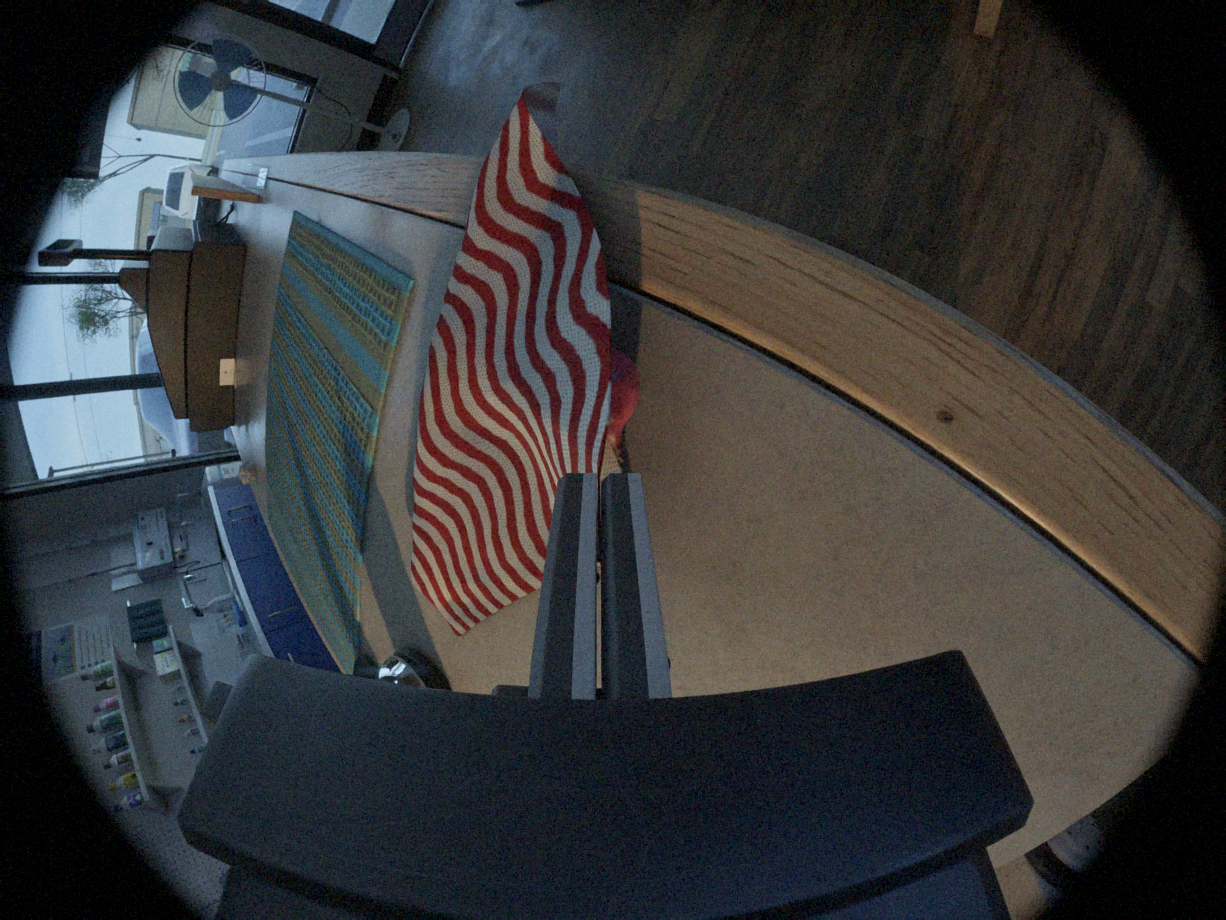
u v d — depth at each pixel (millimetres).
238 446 705
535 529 199
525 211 171
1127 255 450
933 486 110
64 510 1215
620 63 1017
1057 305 577
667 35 916
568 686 50
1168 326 421
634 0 934
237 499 1704
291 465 426
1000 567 99
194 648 1337
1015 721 95
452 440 217
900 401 113
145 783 711
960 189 645
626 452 169
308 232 339
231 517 1595
